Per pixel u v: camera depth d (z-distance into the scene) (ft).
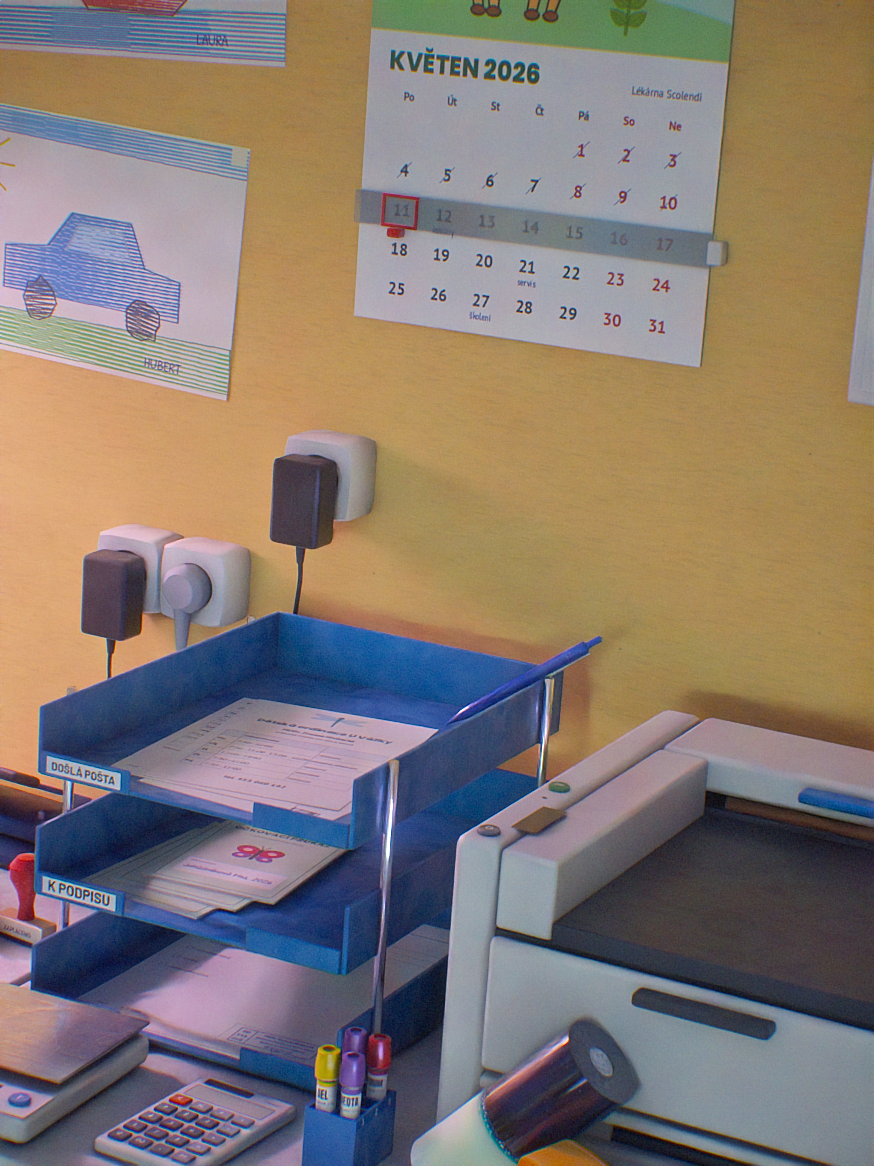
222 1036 6.326
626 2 6.642
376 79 6.996
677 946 5.507
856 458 6.612
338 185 7.122
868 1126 5.303
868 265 6.462
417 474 7.181
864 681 6.715
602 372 6.878
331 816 6.098
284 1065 6.123
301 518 7.076
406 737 6.686
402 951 6.899
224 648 6.950
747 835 6.188
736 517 6.787
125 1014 6.409
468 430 7.086
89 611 7.447
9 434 7.768
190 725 6.666
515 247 6.907
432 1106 6.107
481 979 5.694
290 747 6.548
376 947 6.120
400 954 6.879
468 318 7.008
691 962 5.456
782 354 6.647
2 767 7.263
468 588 7.177
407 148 6.993
